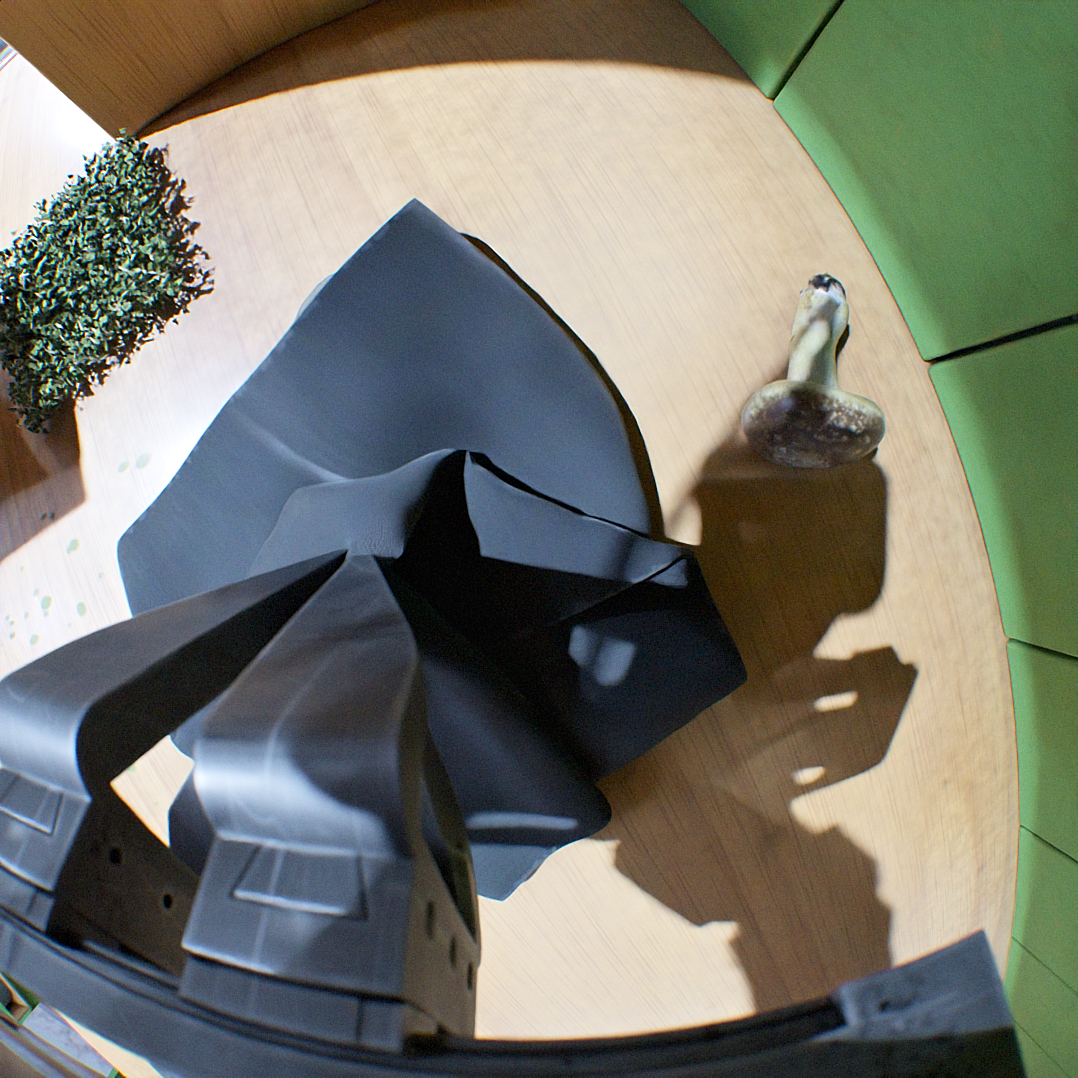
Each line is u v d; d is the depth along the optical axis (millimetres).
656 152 145
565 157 144
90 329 123
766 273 149
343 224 141
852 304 152
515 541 128
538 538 128
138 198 121
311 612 71
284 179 138
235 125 135
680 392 150
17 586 140
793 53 117
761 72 136
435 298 110
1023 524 135
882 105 103
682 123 145
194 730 128
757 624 156
